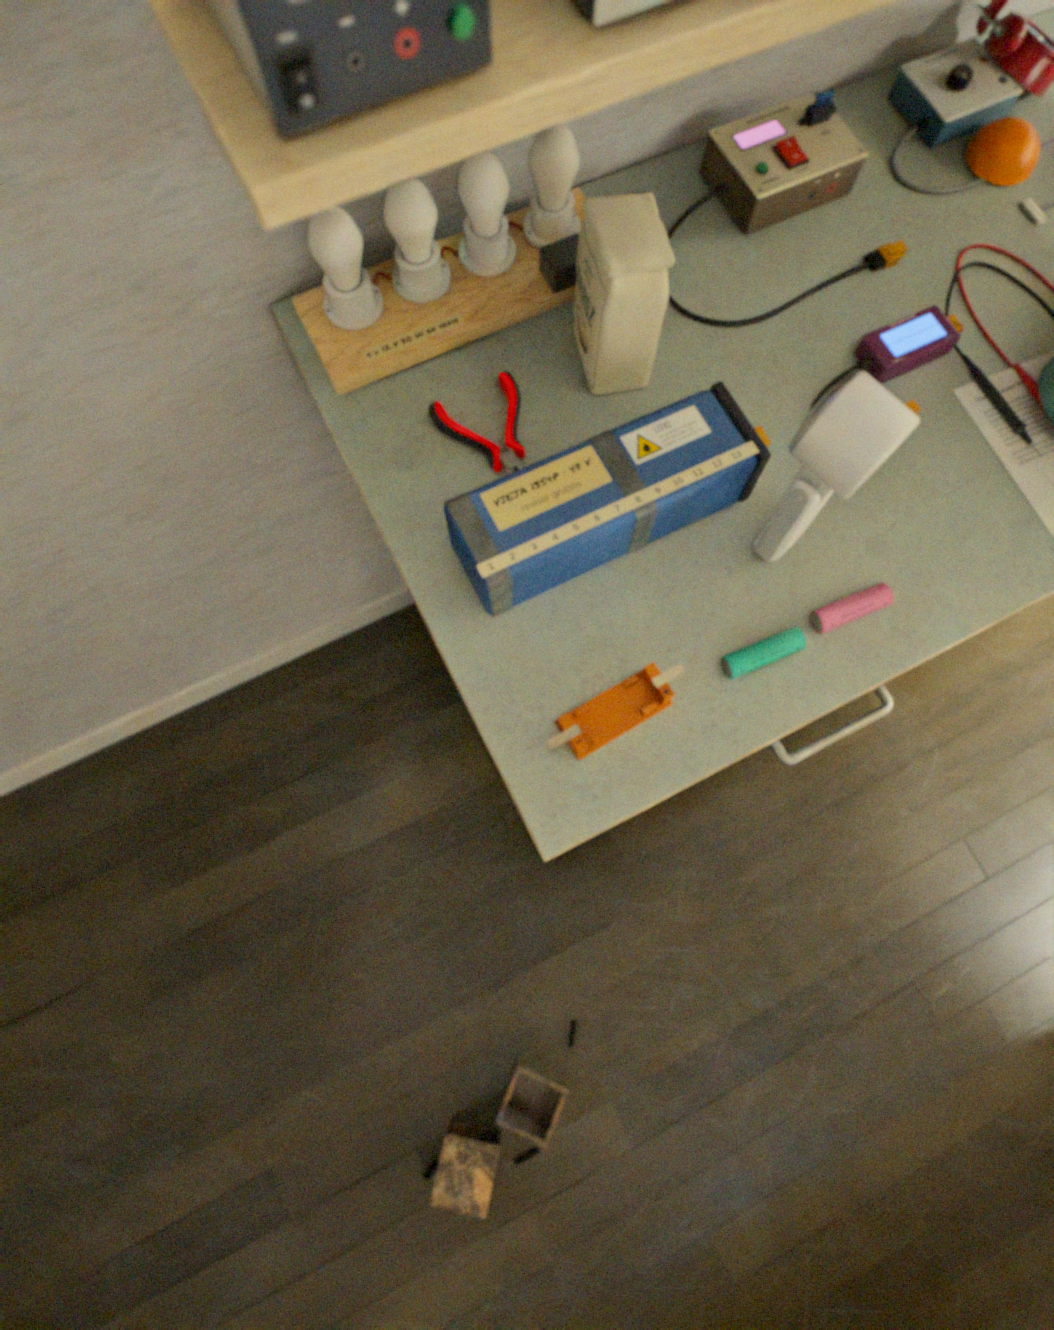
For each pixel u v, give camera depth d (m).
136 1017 1.291
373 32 0.305
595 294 0.604
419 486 0.679
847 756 1.434
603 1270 1.201
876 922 1.353
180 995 1.301
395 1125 1.253
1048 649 1.500
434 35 0.317
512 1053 1.286
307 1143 1.243
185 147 0.574
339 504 1.097
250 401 0.837
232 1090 1.263
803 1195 1.234
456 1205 1.146
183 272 0.664
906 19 0.787
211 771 1.407
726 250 0.758
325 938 1.331
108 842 1.369
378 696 1.451
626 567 0.660
